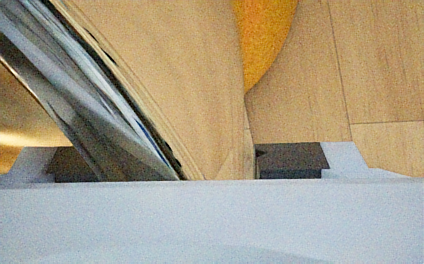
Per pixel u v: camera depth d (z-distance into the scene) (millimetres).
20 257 88
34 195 103
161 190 104
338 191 103
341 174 140
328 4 397
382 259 87
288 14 391
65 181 143
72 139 128
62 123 127
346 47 400
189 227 94
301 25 405
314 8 400
